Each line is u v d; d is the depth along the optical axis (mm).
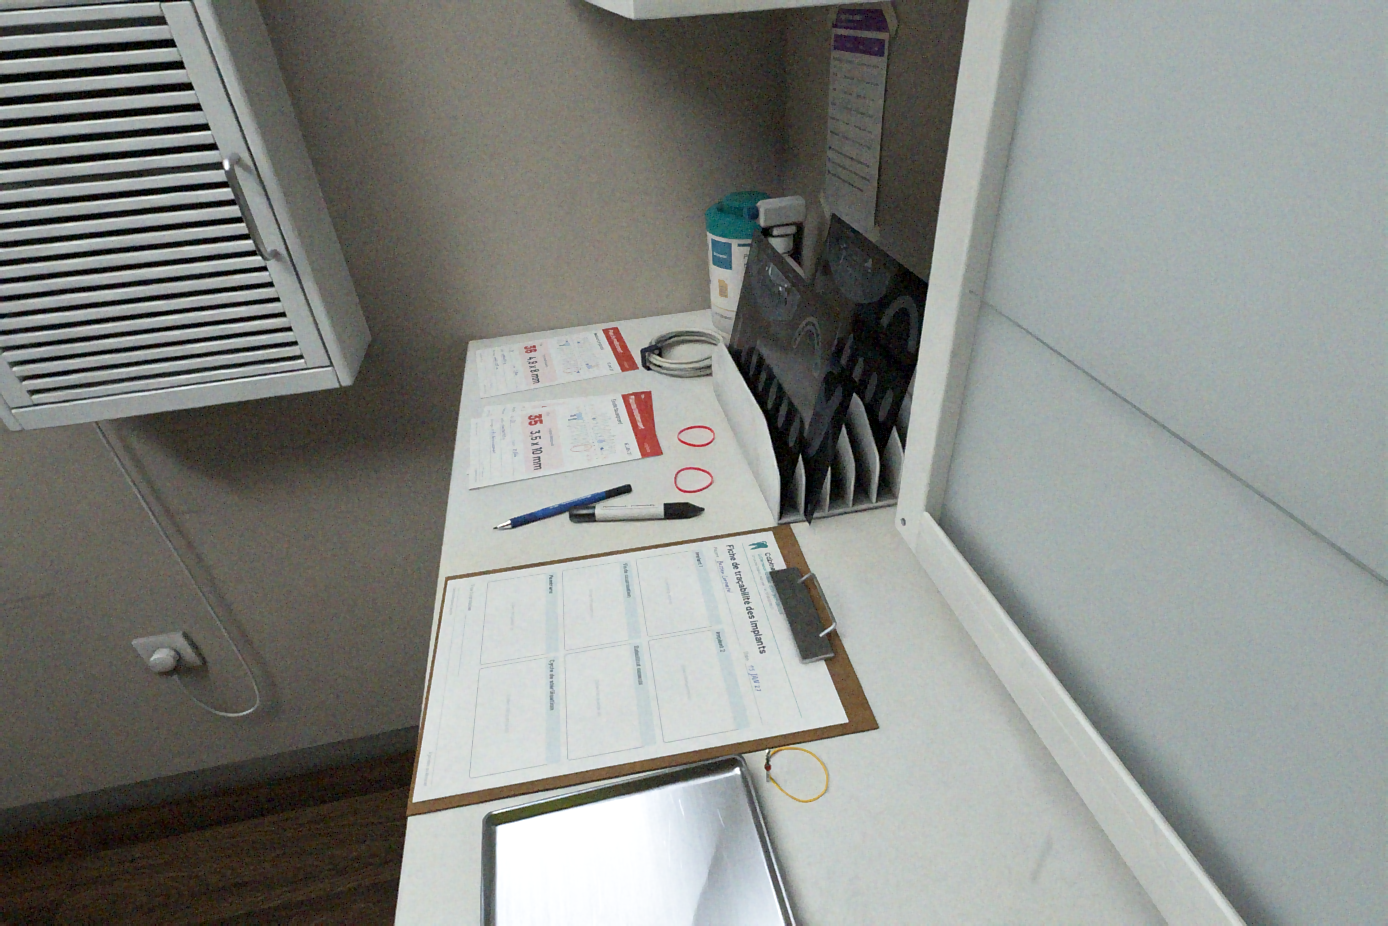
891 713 506
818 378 602
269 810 1464
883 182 726
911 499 481
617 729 503
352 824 1430
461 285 1022
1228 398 248
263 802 1479
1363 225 198
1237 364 242
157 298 874
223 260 808
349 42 838
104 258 780
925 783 462
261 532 1181
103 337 888
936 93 604
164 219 770
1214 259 245
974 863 421
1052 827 435
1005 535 400
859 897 409
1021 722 495
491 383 945
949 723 497
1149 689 308
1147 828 303
